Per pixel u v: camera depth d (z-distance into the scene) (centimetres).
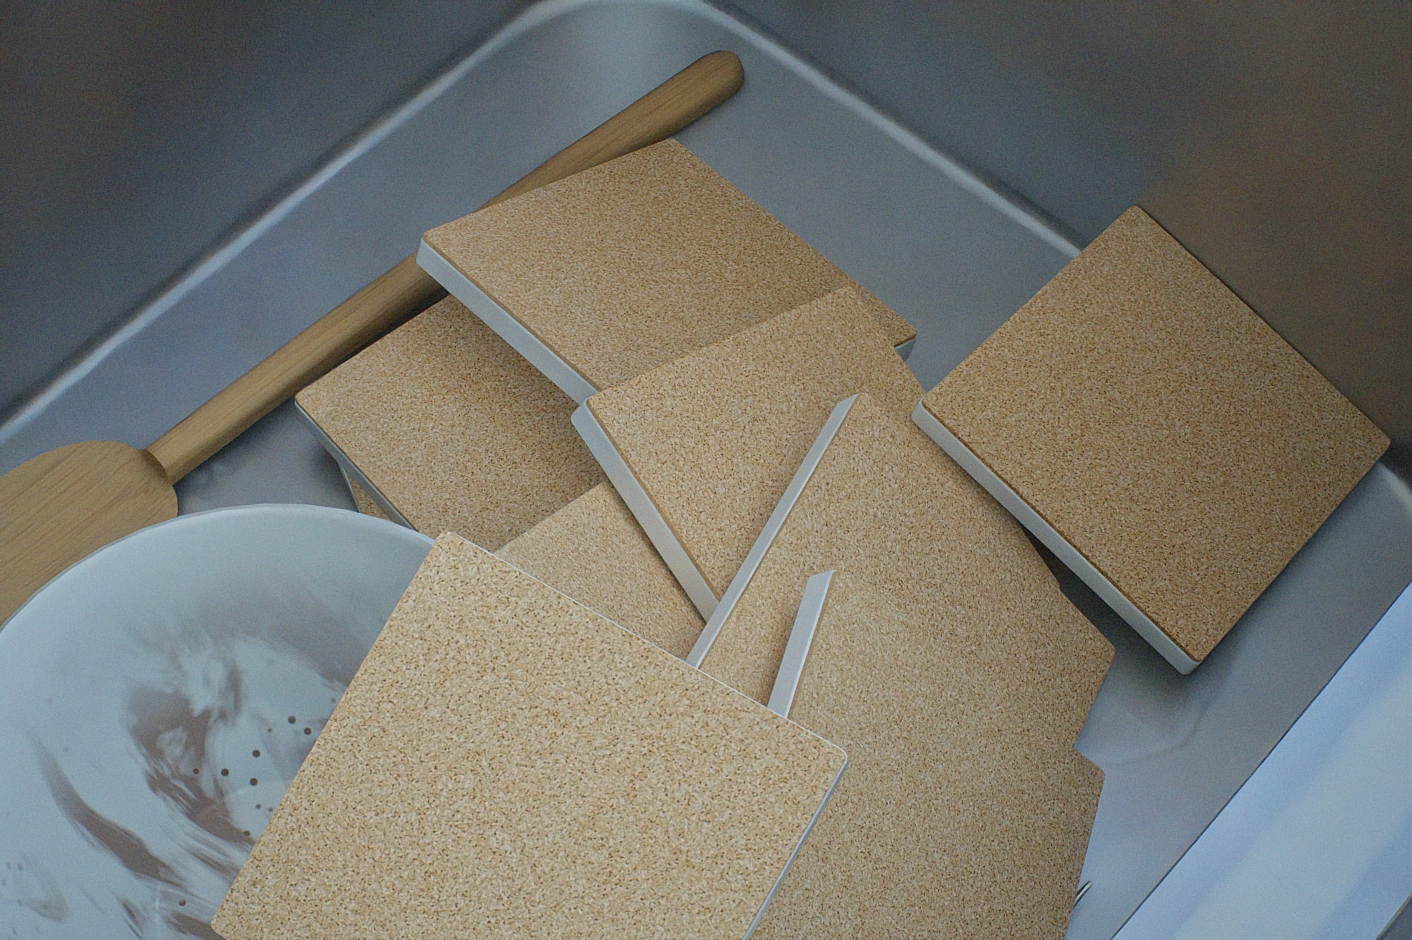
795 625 54.6
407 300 67.7
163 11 61.9
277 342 68.1
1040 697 60.3
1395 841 39.6
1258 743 61.9
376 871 49.9
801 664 53.6
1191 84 63.0
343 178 71.4
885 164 72.2
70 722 57.3
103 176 63.9
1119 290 66.0
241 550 57.5
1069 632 61.6
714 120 73.0
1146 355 65.3
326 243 70.1
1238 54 61.0
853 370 63.4
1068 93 66.7
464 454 63.6
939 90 70.6
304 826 50.3
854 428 59.1
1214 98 62.7
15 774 55.8
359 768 50.5
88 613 56.6
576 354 62.2
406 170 71.7
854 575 57.7
